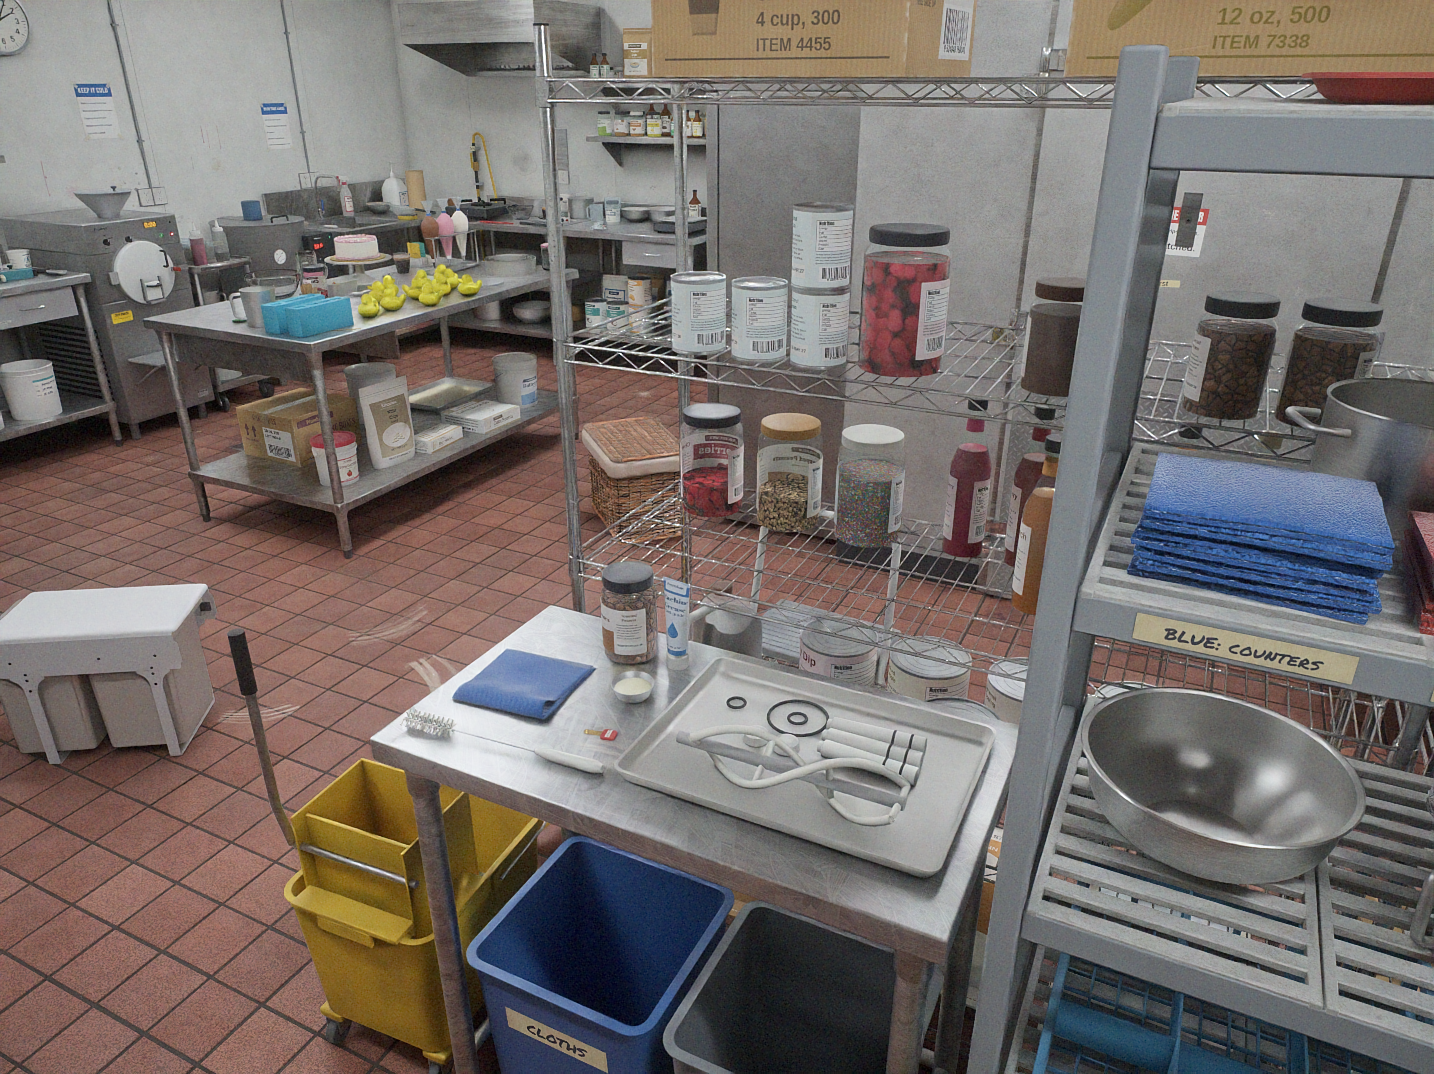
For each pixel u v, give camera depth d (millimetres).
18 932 2294
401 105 7521
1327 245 2881
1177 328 3138
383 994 1879
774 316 1518
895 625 3585
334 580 3908
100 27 5492
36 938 2278
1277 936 1027
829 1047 1825
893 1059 1273
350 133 7144
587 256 7302
